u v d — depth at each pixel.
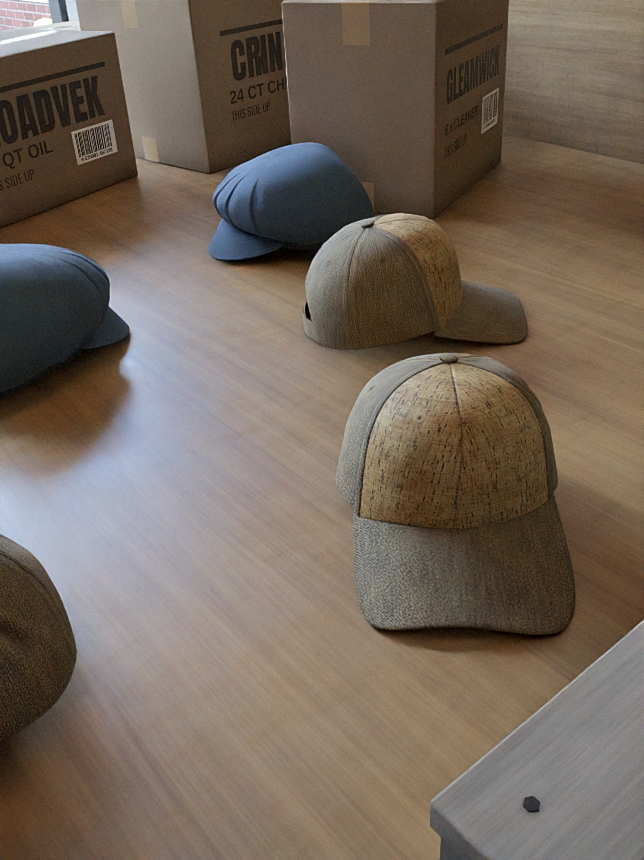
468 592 0.568
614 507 0.666
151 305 1.042
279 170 1.095
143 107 1.553
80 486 0.730
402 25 1.117
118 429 0.804
